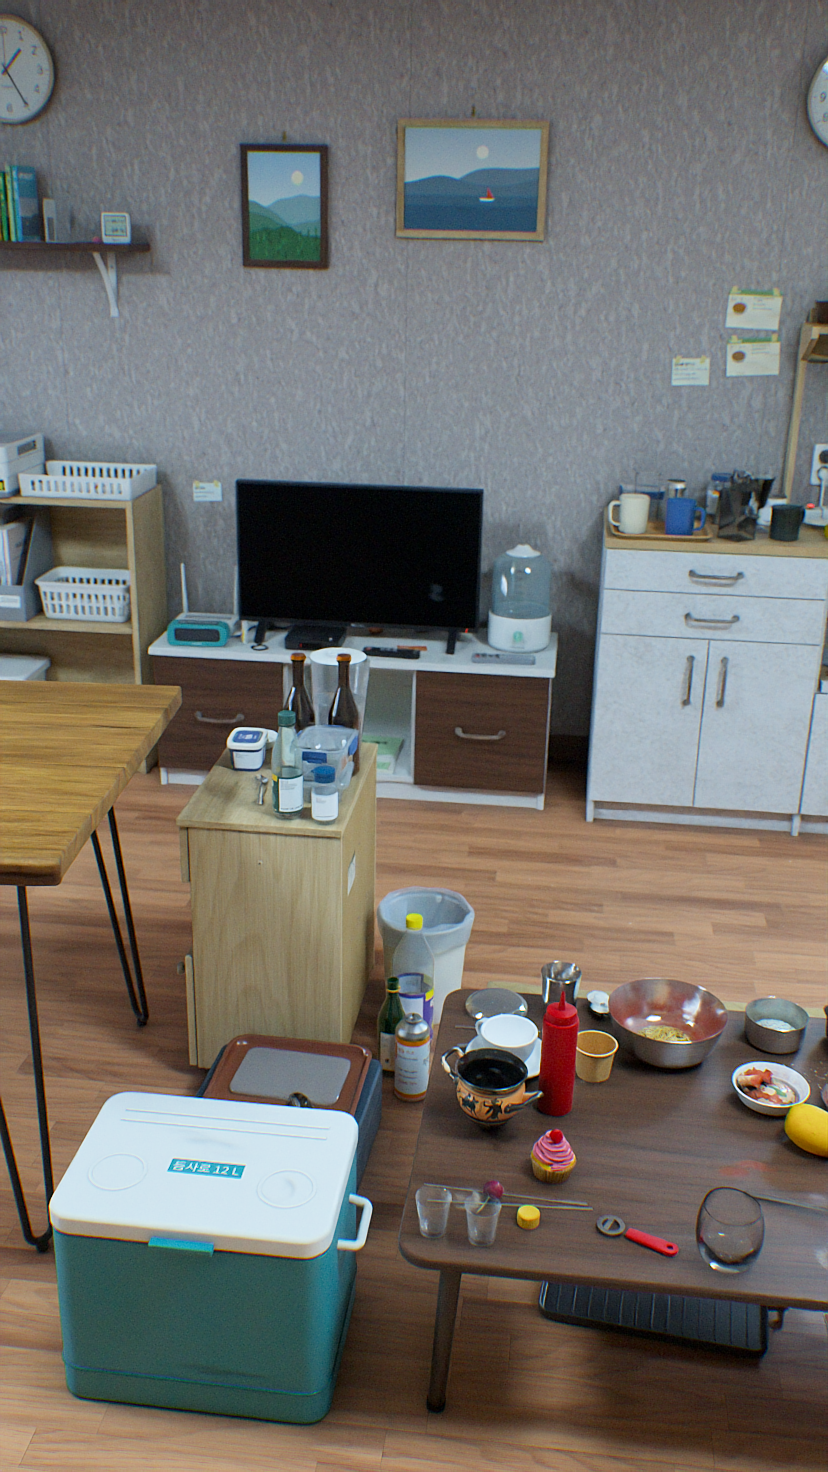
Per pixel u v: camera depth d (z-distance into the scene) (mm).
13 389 4179
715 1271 1791
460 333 3954
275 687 3977
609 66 3662
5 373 4164
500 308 3916
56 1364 2036
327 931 2563
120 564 4295
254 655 3937
